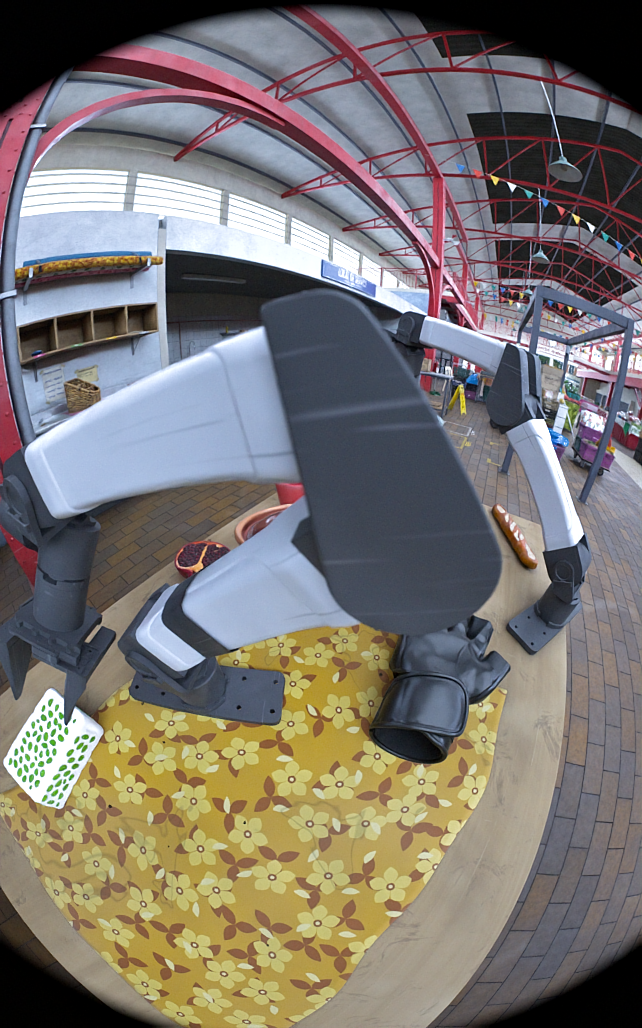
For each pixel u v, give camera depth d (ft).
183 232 6.192
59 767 0.543
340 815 0.693
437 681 0.916
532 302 7.155
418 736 0.909
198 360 0.291
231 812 0.674
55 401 5.751
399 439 0.241
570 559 1.121
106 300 5.620
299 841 0.609
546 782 0.669
